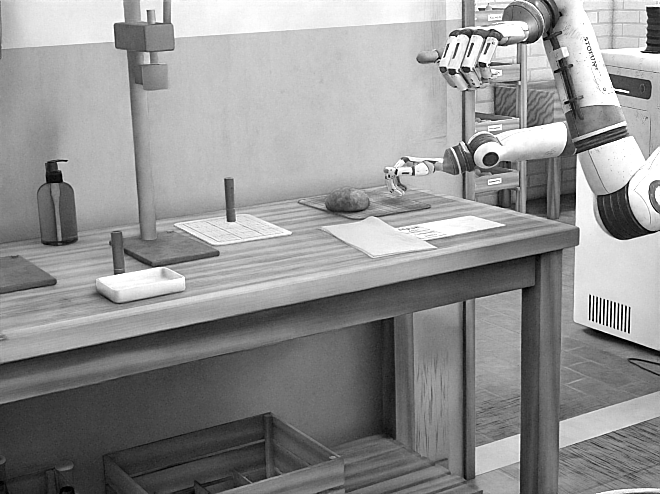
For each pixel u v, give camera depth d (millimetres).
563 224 2343
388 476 2689
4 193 2331
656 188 1563
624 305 4115
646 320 4034
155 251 2180
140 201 2257
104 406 2541
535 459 2432
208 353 1968
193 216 2535
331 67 2683
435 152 2892
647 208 1550
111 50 2393
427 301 2202
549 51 1579
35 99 2328
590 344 4227
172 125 2498
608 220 1583
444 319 3013
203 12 2486
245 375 2720
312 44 2645
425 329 2986
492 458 3288
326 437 2882
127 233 2391
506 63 5978
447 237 2265
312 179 2715
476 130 5833
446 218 2433
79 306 1879
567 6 1552
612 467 3204
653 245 3951
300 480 2272
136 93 2202
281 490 2252
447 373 3055
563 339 4292
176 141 2511
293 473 2260
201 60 2505
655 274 3964
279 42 2598
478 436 3443
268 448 2564
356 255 2149
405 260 2102
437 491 2615
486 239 2239
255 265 2101
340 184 2759
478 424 3532
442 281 2212
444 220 2404
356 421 2923
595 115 1551
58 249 2272
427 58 1500
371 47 2731
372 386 2929
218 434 2505
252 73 2577
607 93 1557
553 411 2421
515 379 3900
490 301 4800
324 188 2737
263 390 2755
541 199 6791
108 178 2444
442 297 2220
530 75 6599
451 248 2178
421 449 3057
